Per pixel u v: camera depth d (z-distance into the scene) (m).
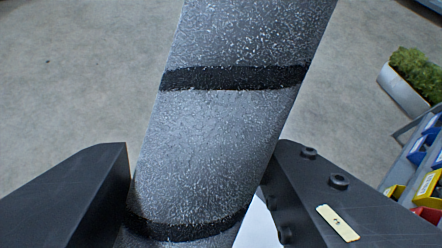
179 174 0.074
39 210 0.061
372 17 2.111
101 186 0.071
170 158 0.075
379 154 1.474
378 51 1.911
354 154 1.459
